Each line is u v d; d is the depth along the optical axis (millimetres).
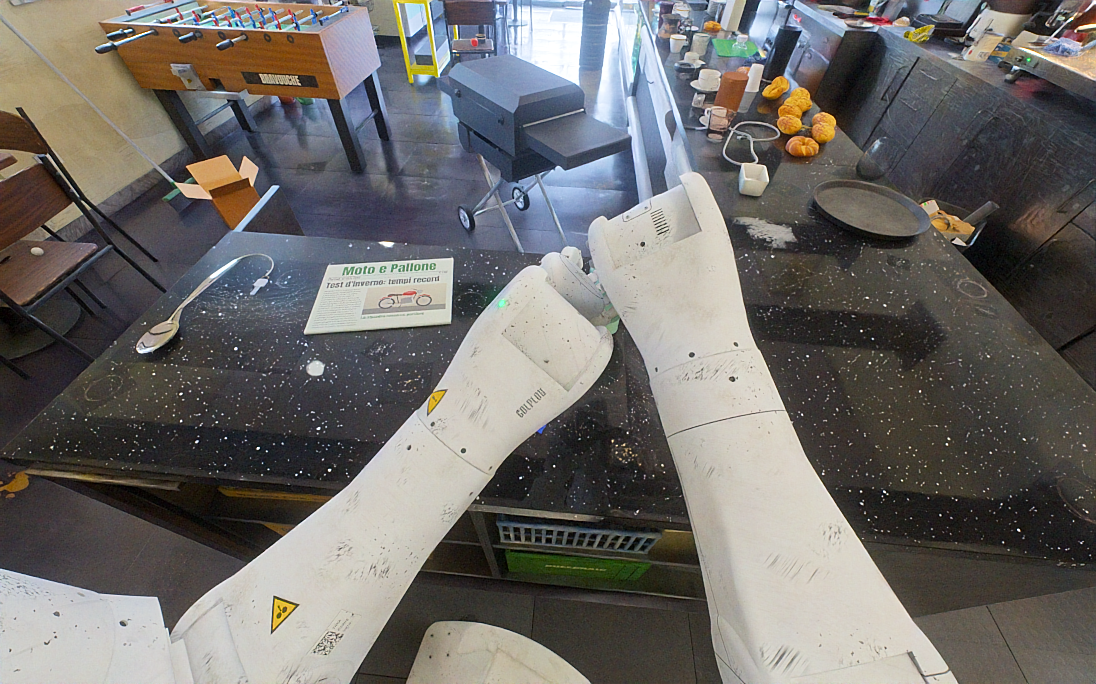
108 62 2587
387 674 1175
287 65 2538
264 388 720
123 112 2695
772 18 3974
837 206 1168
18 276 1592
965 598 849
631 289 295
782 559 213
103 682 173
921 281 959
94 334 1994
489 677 947
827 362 789
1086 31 1705
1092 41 1880
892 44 2674
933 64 2327
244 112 3428
